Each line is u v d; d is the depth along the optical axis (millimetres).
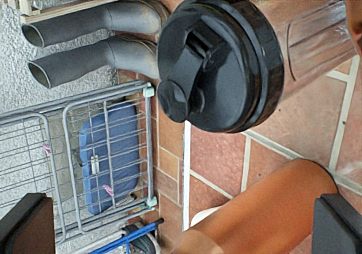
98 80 1871
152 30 1553
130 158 2001
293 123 537
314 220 152
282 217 474
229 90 294
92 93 1647
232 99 295
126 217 1998
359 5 229
